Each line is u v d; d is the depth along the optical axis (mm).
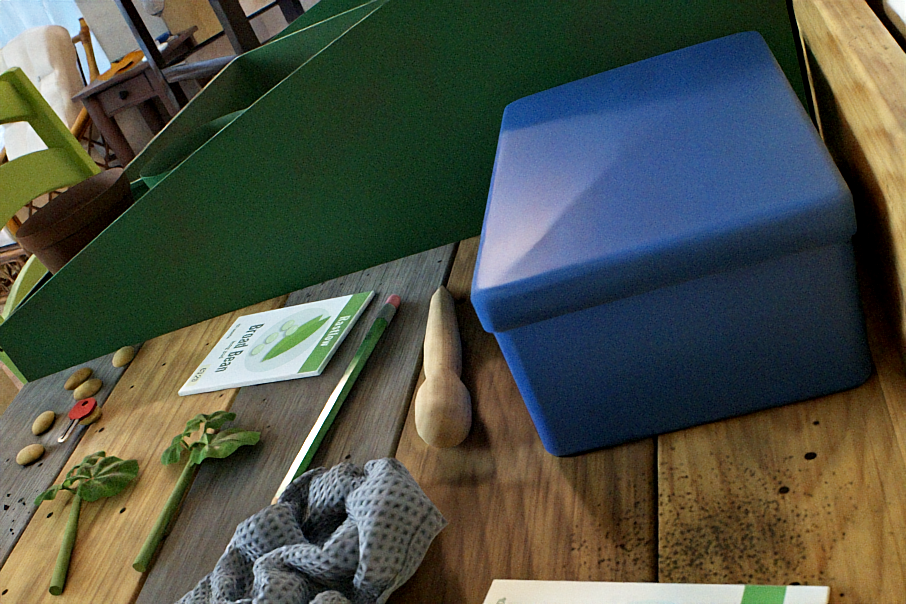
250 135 503
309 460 424
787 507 310
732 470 332
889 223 289
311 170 517
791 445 330
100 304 592
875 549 286
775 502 314
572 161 370
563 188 354
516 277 314
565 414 351
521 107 440
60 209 653
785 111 341
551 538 339
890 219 284
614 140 372
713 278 308
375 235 545
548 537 340
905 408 324
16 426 596
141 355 597
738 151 328
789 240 294
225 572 368
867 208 341
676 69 410
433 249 549
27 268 1345
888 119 245
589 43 455
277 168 517
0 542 489
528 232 336
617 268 305
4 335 615
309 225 543
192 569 403
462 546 352
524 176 375
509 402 408
